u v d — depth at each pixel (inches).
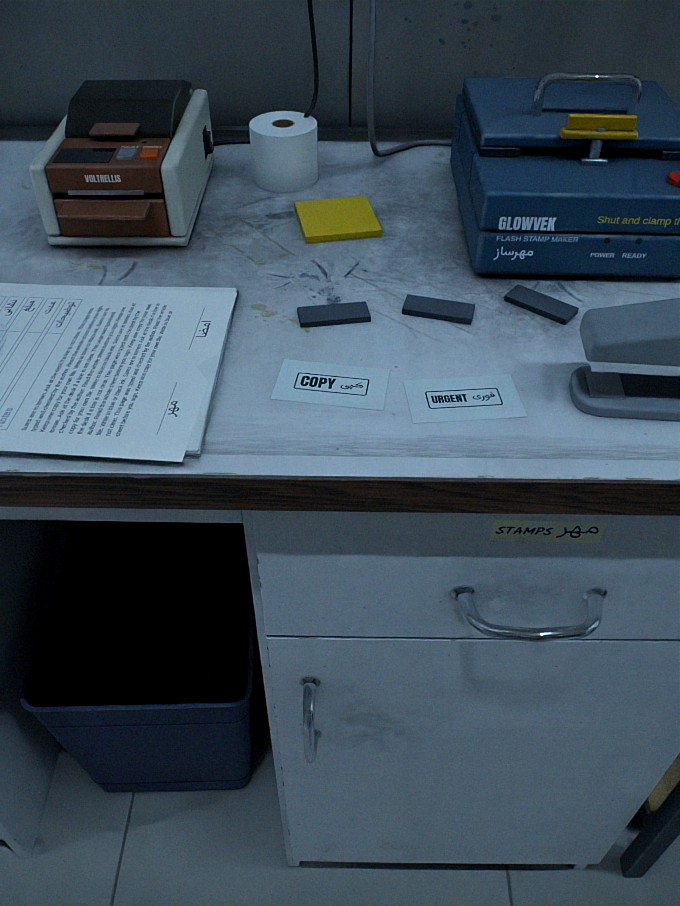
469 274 27.92
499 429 21.91
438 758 33.73
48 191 27.49
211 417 22.25
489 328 25.48
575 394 22.48
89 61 36.26
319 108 37.70
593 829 39.49
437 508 21.20
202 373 23.23
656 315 20.98
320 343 24.84
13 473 20.59
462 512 21.30
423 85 36.85
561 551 23.55
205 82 36.90
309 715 28.37
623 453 21.22
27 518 24.01
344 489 20.73
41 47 35.82
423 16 34.72
